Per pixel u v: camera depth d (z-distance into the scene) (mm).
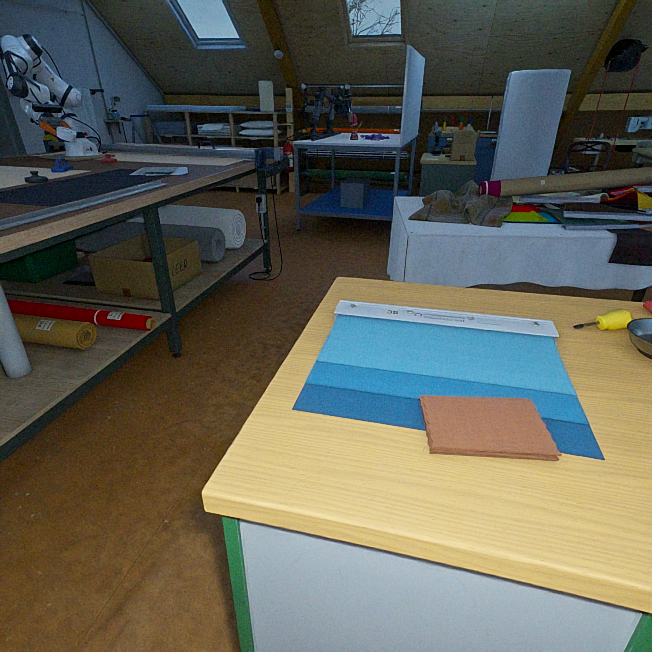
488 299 897
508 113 4562
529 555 394
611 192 2353
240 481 466
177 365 2339
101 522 1478
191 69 6459
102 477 1650
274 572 539
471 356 688
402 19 5165
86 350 1940
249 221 5139
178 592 1270
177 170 2494
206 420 1938
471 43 5309
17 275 2627
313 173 6429
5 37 2331
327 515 429
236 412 1988
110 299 2434
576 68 5480
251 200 6217
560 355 700
